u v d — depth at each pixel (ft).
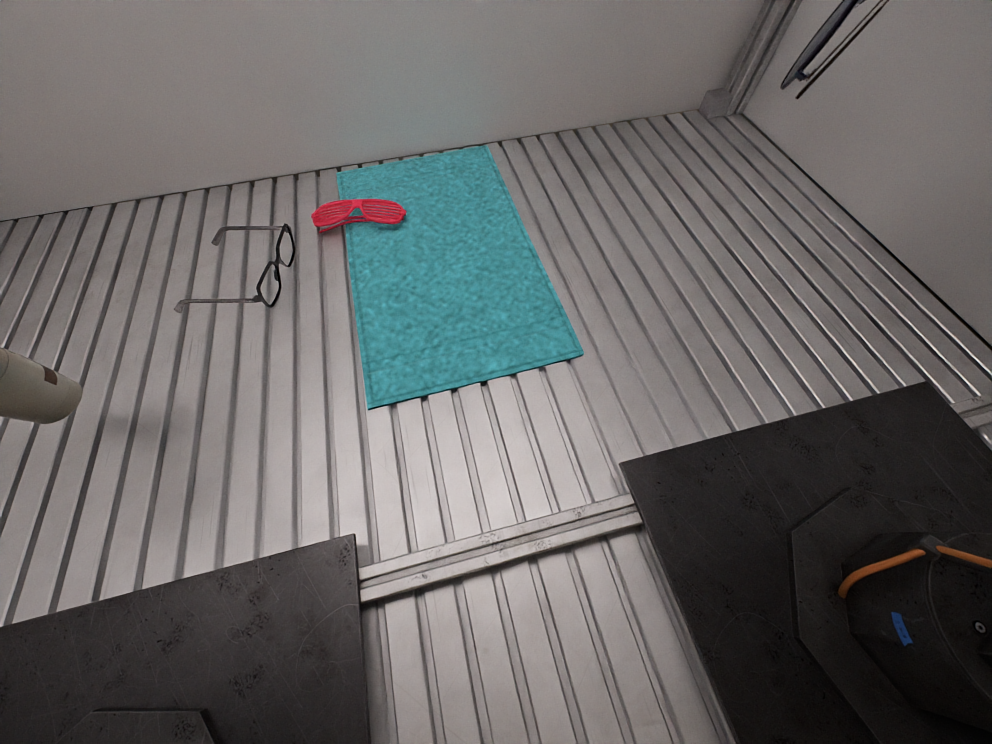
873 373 1.574
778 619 1.067
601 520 1.234
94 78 1.710
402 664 1.123
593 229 2.013
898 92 1.742
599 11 1.964
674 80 2.364
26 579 1.245
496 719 1.061
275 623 1.077
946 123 1.613
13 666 1.037
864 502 1.187
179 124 1.932
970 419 1.367
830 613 1.047
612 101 2.380
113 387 1.619
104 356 1.663
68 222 2.093
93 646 1.056
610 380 1.595
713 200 2.145
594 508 1.236
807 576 1.091
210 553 1.276
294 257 1.958
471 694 1.088
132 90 1.777
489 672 1.112
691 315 1.773
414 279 1.840
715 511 1.208
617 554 1.258
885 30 1.738
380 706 1.078
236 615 1.088
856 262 1.875
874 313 1.723
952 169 1.626
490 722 1.058
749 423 1.475
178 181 2.156
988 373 1.575
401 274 1.857
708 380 1.570
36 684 1.017
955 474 1.254
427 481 1.383
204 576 1.137
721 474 1.264
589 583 1.219
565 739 1.039
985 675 0.792
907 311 1.726
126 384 1.594
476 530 1.300
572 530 1.204
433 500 1.350
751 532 1.177
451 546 1.186
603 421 1.487
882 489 1.234
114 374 1.638
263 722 0.974
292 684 1.010
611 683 1.127
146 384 1.593
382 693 1.094
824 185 2.138
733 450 1.303
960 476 1.251
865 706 0.952
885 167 1.850
